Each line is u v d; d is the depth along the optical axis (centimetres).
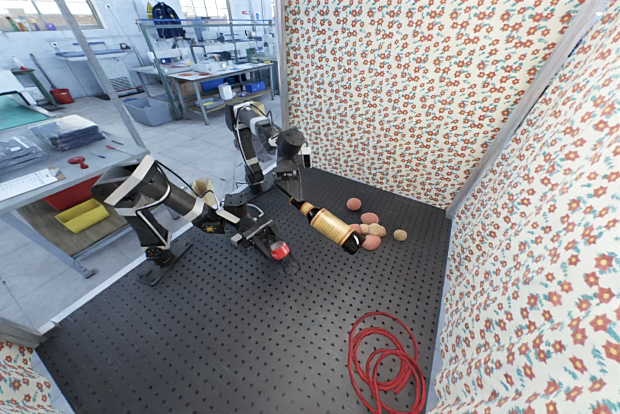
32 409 42.1
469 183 85.2
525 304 35.6
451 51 68.0
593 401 20.5
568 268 30.3
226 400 49.2
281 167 61.1
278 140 62.6
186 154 286.3
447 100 76.3
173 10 519.8
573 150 39.2
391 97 84.5
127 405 48.1
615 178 29.5
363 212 98.0
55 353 55.2
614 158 30.3
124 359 54.6
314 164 126.2
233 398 49.4
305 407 48.5
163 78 336.2
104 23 464.7
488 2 58.3
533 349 30.0
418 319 63.3
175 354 55.7
